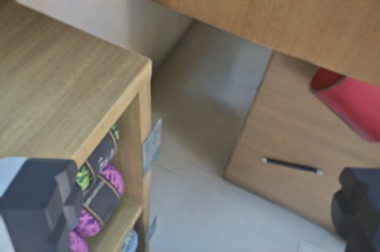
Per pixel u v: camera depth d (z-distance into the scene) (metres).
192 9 0.266
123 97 0.258
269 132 0.642
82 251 0.384
